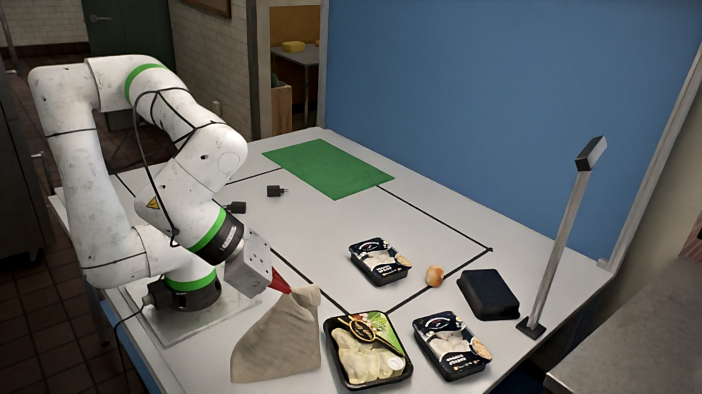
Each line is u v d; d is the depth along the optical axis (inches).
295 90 197.77
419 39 74.70
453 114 73.81
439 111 75.74
